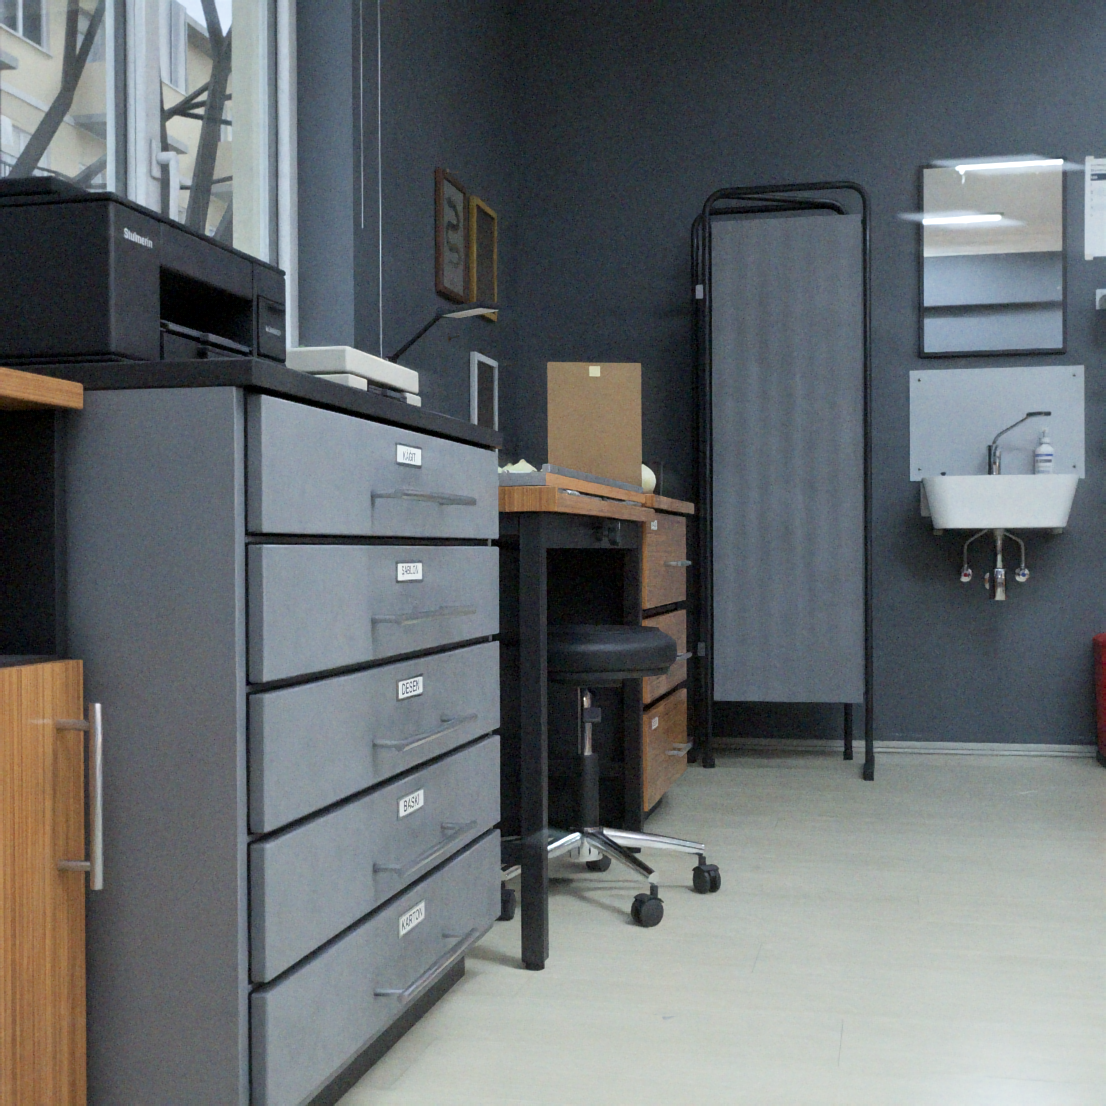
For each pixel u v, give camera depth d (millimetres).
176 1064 1394
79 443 1411
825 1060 1864
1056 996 2125
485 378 4520
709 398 4362
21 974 1299
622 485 2900
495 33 4700
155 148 2735
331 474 1562
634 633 2633
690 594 4838
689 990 2164
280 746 1429
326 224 3462
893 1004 2092
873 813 3607
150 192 2737
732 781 4120
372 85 3580
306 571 1494
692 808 3692
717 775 4232
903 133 4677
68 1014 1372
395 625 1761
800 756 4611
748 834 3350
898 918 2579
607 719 3203
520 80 4950
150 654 1397
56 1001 1353
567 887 2832
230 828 1380
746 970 2265
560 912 2636
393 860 1751
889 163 4687
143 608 1398
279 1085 1423
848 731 4513
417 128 3920
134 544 1399
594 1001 2114
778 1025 2002
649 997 2131
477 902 2104
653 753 3263
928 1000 2109
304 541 1536
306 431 1496
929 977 2223
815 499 4291
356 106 3472
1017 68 4599
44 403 1341
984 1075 1807
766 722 4787
